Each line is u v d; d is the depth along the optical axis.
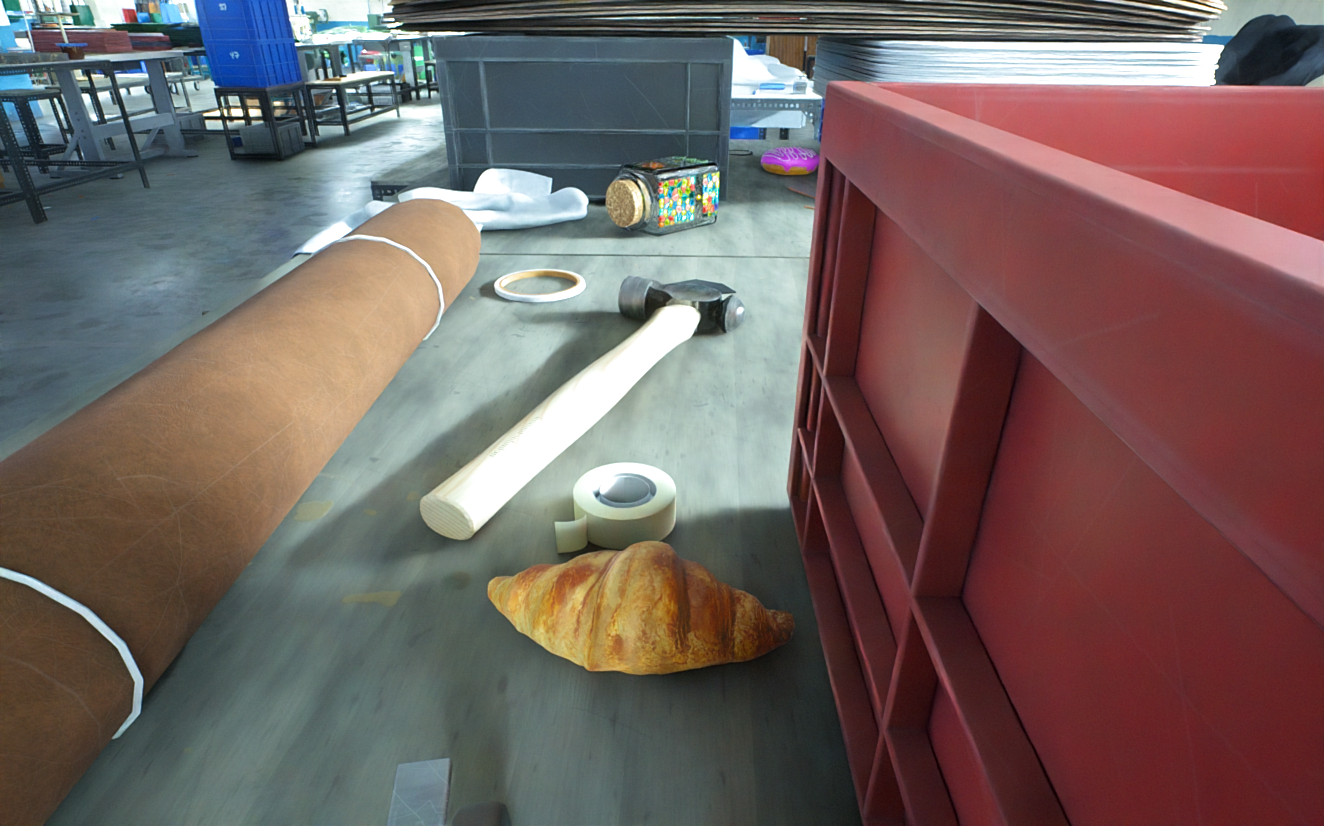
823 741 0.288
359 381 0.457
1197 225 0.100
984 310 0.163
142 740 0.285
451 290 0.644
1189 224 0.100
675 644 0.300
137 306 2.906
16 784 0.219
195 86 11.044
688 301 0.639
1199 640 0.111
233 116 6.932
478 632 0.337
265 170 5.460
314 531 0.401
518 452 0.427
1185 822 0.113
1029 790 0.151
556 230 0.964
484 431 0.499
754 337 0.648
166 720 0.293
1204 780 0.109
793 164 1.296
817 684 0.312
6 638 0.231
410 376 0.573
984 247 0.157
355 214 0.996
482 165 1.068
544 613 0.316
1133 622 0.127
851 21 1.026
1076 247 0.121
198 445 0.329
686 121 1.037
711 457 0.472
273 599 0.354
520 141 1.064
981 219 0.159
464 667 0.318
